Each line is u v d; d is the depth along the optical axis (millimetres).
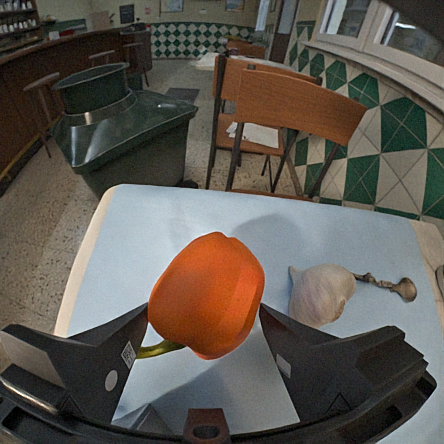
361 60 472
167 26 3390
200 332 81
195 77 2945
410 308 149
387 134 478
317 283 120
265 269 174
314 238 197
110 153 518
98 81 421
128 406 91
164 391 104
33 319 605
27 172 1199
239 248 114
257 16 2704
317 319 106
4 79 693
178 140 773
